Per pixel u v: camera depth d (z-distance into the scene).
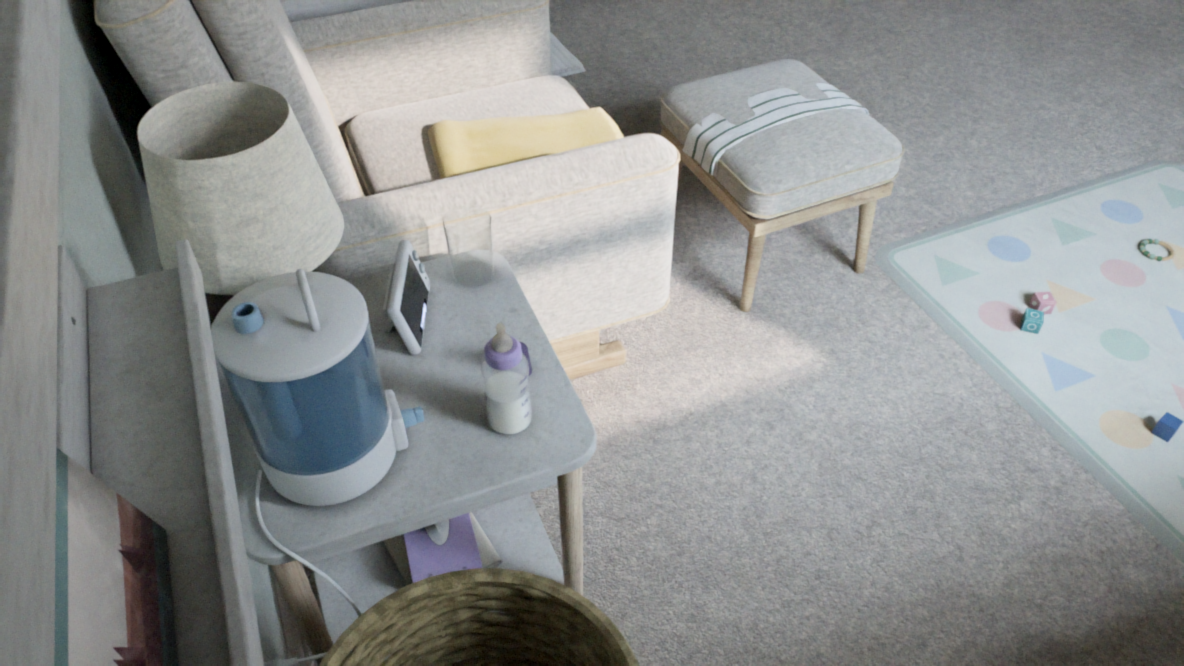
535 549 1.555
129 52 1.207
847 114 2.118
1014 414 1.997
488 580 1.144
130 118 1.488
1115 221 2.453
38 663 0.243
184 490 0.671
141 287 0.828
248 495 1.156
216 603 0.607
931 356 2.121
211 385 0.714
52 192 0.397
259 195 1.066
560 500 1.297
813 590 1.704
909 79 2.996
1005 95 2.921
